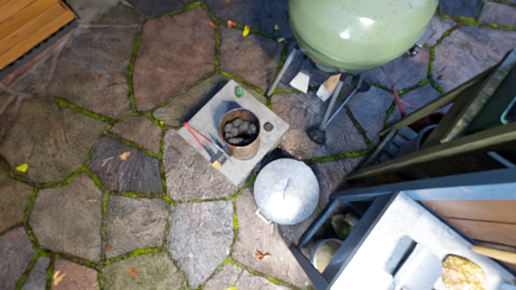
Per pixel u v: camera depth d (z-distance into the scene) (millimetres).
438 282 677
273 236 1459
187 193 1524
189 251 1433
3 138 1616
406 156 933
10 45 1566
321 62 949
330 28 793
